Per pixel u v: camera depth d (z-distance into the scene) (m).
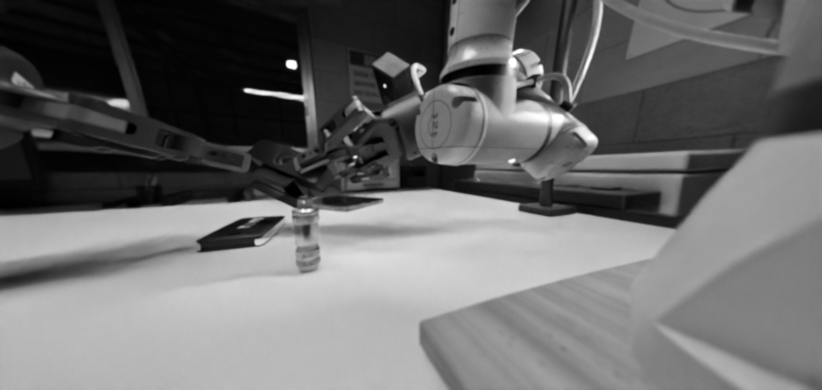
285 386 0.100
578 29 1.198
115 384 0.111
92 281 0.203
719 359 0.074
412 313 0.142
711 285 0.076
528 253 0.234
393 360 0.110
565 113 0.246
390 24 1.919
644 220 0.602
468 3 0.183
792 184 0.071
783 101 0.081
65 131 0.207
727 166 0.585
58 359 0.129
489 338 0.105
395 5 1.920
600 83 1.123
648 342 0.090
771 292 0.070
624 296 0.142
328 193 1.419
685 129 0.926
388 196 0.648
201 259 0.233
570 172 0.702
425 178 1.680
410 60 2.022
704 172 0.562
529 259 0.220
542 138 0.223
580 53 1.189
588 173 0.657
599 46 1.127
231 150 0.267
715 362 0.073
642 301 0.094
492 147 0.192
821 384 0.068
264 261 0.222
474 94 0.176
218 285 0.182
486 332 0.109
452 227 0.328
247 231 0.270
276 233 0.310
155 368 0.115
